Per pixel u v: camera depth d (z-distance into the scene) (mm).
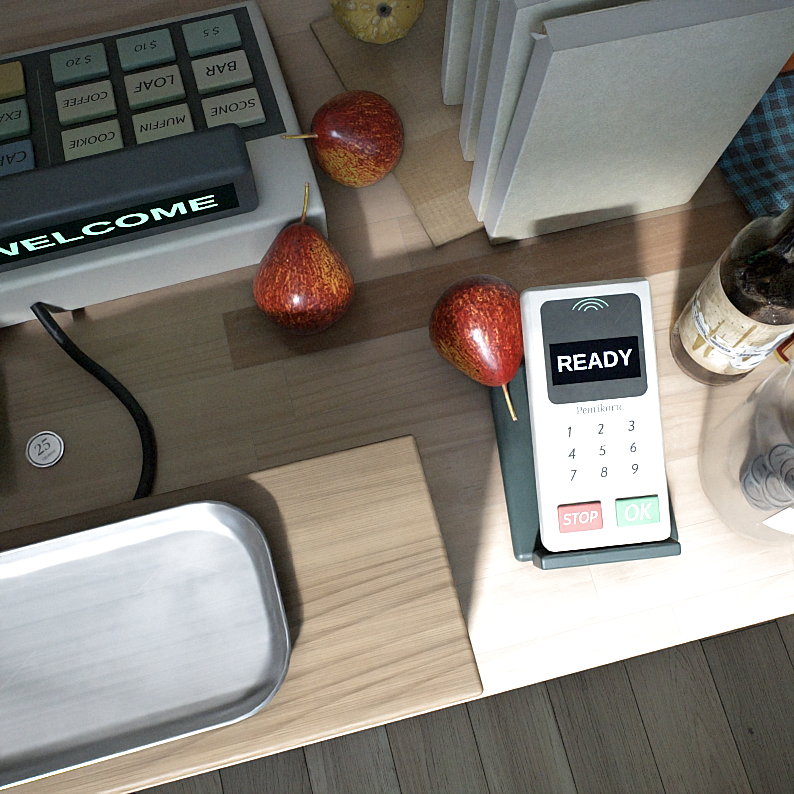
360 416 626
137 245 599
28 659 420
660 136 576
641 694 1455
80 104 643
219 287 654
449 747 1424
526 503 596
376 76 708
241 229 606
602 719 1442
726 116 574
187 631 425
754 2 481
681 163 619
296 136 621
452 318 587
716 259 669
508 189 590
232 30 676
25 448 614
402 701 420
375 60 713
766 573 597
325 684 422
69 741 409
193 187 542
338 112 623
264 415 625
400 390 632
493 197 626
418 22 725
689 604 590
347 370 636
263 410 626
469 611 586
